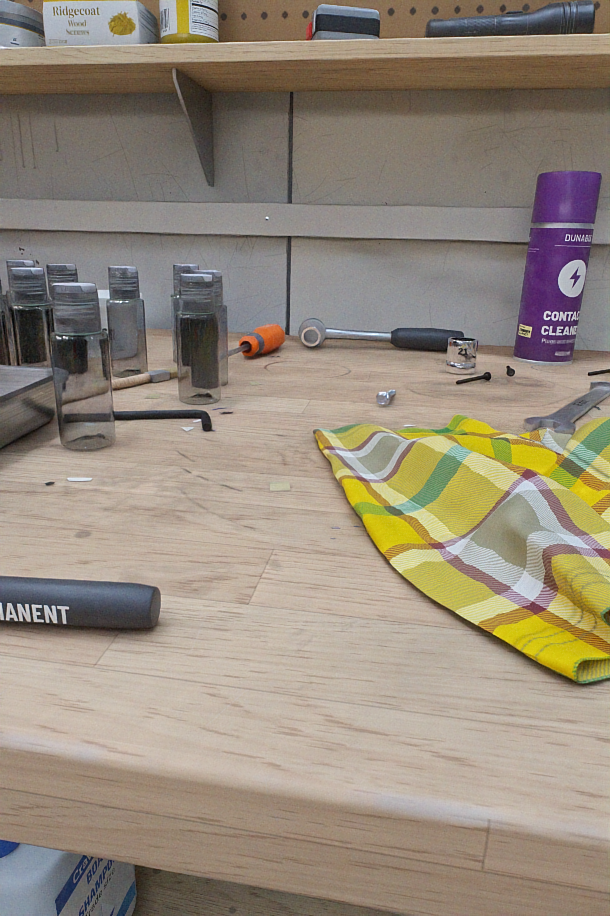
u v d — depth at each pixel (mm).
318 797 158
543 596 236
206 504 321
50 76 737
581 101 742
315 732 175
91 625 214
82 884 669
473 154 779
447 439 324
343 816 158
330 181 816
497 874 155
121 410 486
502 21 642
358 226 807
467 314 840
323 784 159
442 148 782
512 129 763
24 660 201
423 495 313
